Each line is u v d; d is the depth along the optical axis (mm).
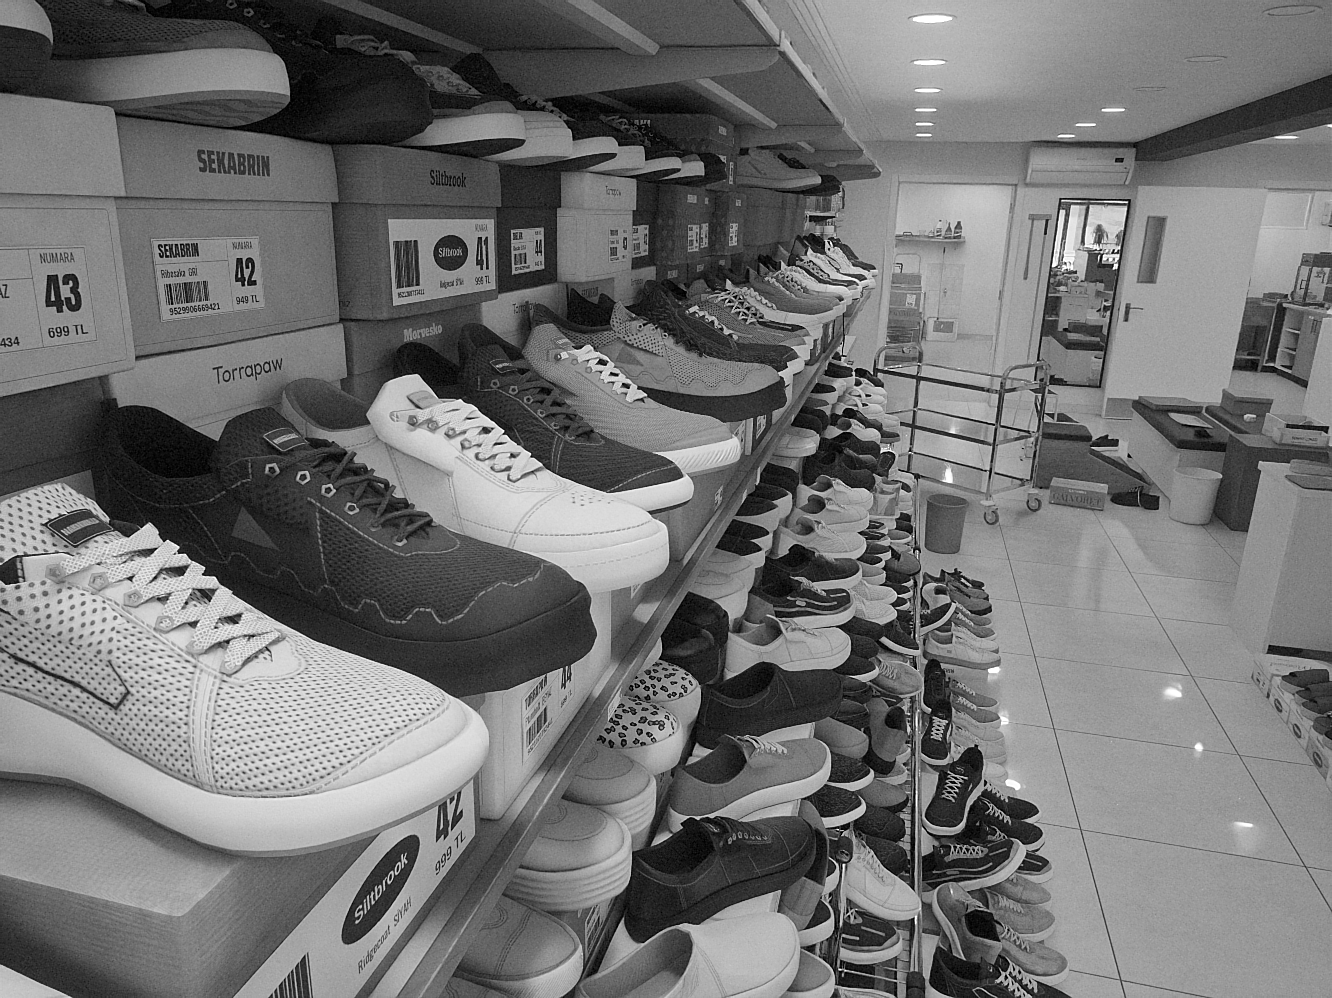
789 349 1353
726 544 1667
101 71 512
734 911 1026
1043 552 5170
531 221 1132
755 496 1939
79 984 346
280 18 716
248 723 355
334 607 485
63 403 523
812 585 1730
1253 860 2703
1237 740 3332
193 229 604
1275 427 5637
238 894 350
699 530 1131
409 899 492
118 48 517
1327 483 3732
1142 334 8483
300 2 1000
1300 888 2594
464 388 774
